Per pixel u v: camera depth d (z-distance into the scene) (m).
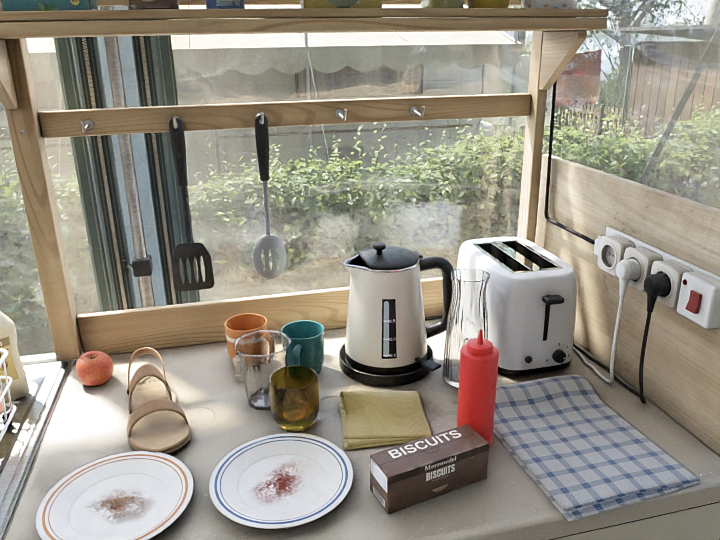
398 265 1.058
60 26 0.867
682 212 0.934
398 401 1.014
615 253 1.047
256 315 1.193
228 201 3.474
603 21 1.057
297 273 3.781
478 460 0.844
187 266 1.286
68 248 3.483
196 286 1.188
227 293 3.776
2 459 0.921
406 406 1.007
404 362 1.101
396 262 1.065
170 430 0.958
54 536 0.749
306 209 3.576
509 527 0.777
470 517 0.793
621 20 19.200
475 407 0.892
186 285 1.183
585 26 1.052
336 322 1.319
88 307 3.435
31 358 1.190
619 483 0.836
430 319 1.356
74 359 1.216
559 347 1.116
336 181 3.564
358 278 1.082
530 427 0.964
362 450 0.928
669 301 0.930
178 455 0.922
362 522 0.787
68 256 3.278
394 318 1.075
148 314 1.214
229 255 3.502
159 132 1.182
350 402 1.015
